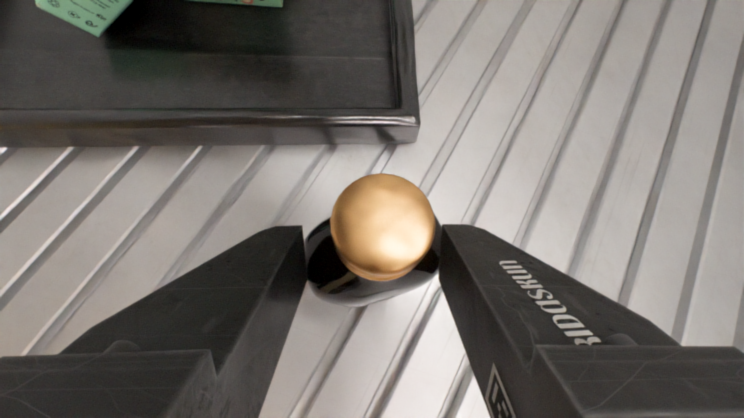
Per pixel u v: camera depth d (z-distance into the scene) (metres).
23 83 0.248
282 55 0.269
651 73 0.292
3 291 0.209
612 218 0.246
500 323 0.067
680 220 0.248
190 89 0.254
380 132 0.238
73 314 0.217
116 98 0.248
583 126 0.270
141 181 0.236
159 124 0.220
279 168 0.245
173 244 0.223
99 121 0.217
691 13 0.318
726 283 0.235
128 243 0.230
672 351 0.052
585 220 0.257
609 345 0.053
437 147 0.257
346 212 0.091
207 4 0.282
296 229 0.117
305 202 0.237
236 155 0.246
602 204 0.250
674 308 0.227
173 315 0.071
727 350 0.052
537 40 0.297
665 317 0.225
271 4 0.281
